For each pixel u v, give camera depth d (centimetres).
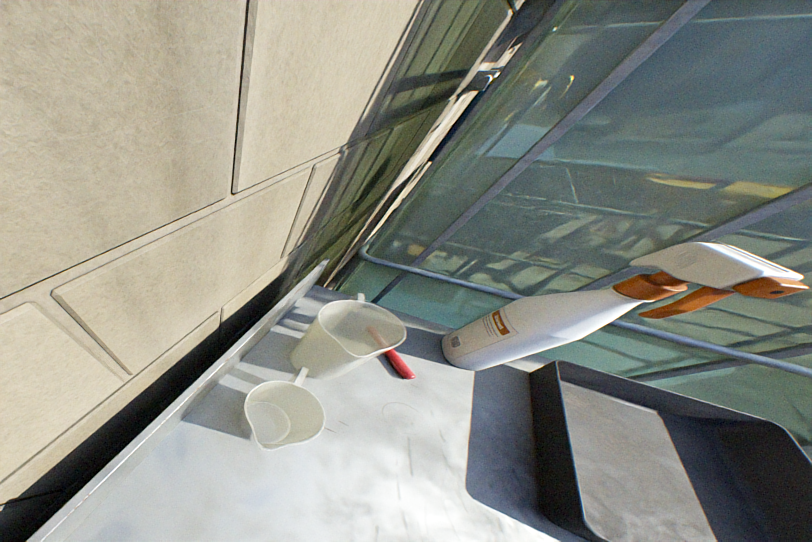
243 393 38.9
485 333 36.9
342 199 55.0
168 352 34.2
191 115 14.4
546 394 35.3
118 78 10.7
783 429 29.9
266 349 44.9
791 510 26.5
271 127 20.5
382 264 54.7
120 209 14.7
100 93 10.5
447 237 45.2
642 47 24.5
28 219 11.4
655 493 29.1
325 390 39.1
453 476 30.8
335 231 73.9
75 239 13.7
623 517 27.6
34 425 21.4
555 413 32.6
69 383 21.4
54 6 8.1
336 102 26.1
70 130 10.5
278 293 67.0
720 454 31.8
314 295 55.1
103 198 13.5
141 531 27.6
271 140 21.6
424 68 40.8
